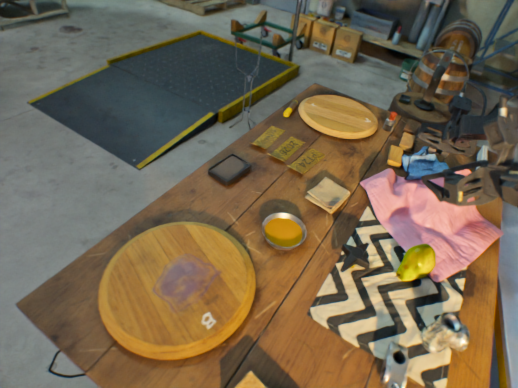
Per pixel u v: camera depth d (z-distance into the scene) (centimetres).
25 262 146.1
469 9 367.8
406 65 347.1
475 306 65.0
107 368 49.2
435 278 67.7
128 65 286.5
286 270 66.2
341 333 57.6
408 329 59.6
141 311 54.2
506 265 83.5
